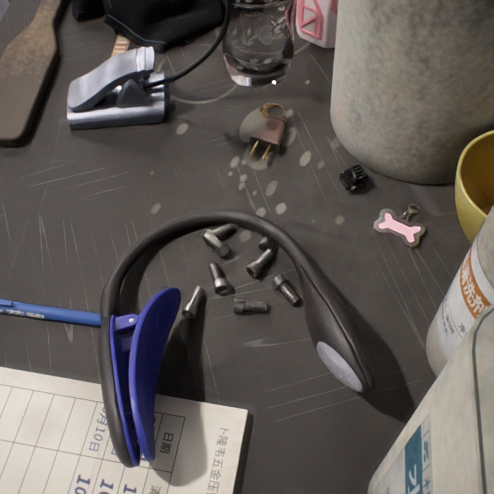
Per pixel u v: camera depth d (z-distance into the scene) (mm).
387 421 414
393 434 410
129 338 437
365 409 419
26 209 525
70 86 580
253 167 542
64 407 419
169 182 536
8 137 556
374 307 462
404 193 521
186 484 389
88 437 407
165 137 566
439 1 376
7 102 581
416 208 512
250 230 505
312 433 412
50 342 455
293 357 442
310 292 414
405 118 466
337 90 520
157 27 640
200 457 398
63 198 530
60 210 523
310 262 446
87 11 659
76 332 459
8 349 453
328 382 431
